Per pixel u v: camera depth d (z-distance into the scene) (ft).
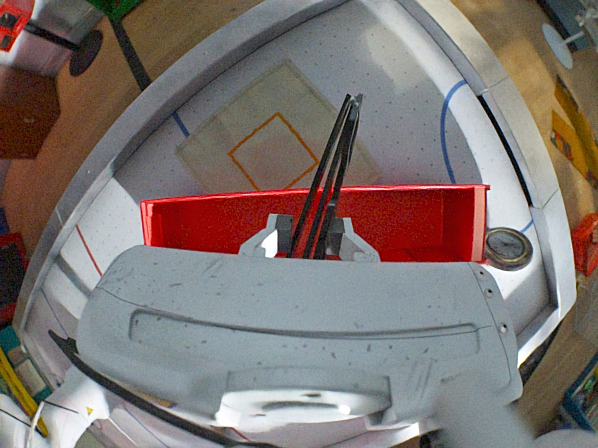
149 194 1.140
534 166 0.877
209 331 0.285
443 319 0.295
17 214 4.199
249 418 1.279
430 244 1.065
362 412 0.266
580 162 3.014
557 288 0.938
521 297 1.071
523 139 0.868
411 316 0.302
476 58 0.840
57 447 0.483
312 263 0.378
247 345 0.275
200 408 0.194
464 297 0.321
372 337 0.288
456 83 0.973
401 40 0.968
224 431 1.320
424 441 0.212
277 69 1.028
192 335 0.278
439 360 0.254
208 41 0.920
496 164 1.005
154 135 1.103
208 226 1.117
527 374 3.259
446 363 0.242
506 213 1.029
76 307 1.292
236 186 1.103
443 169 1.033
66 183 3.887
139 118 0.983
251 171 1.091
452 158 1.023
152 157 1.117
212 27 3.350
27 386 2.059
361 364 0.259
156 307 0.294
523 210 1.017
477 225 0.804
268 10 0.886
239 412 0.285
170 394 0.181
